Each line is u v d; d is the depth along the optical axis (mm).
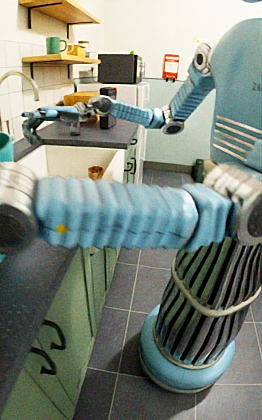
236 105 465
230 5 2010
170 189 268
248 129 450
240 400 879
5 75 822
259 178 253
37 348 402
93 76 2349
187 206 245
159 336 910
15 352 298
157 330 935
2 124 1052
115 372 1037
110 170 965
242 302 670
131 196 237
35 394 445
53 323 455
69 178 231
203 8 2092
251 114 433
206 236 262
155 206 230
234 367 1034
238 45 410
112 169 975
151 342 961
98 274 1058
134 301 1429
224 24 2141
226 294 643
